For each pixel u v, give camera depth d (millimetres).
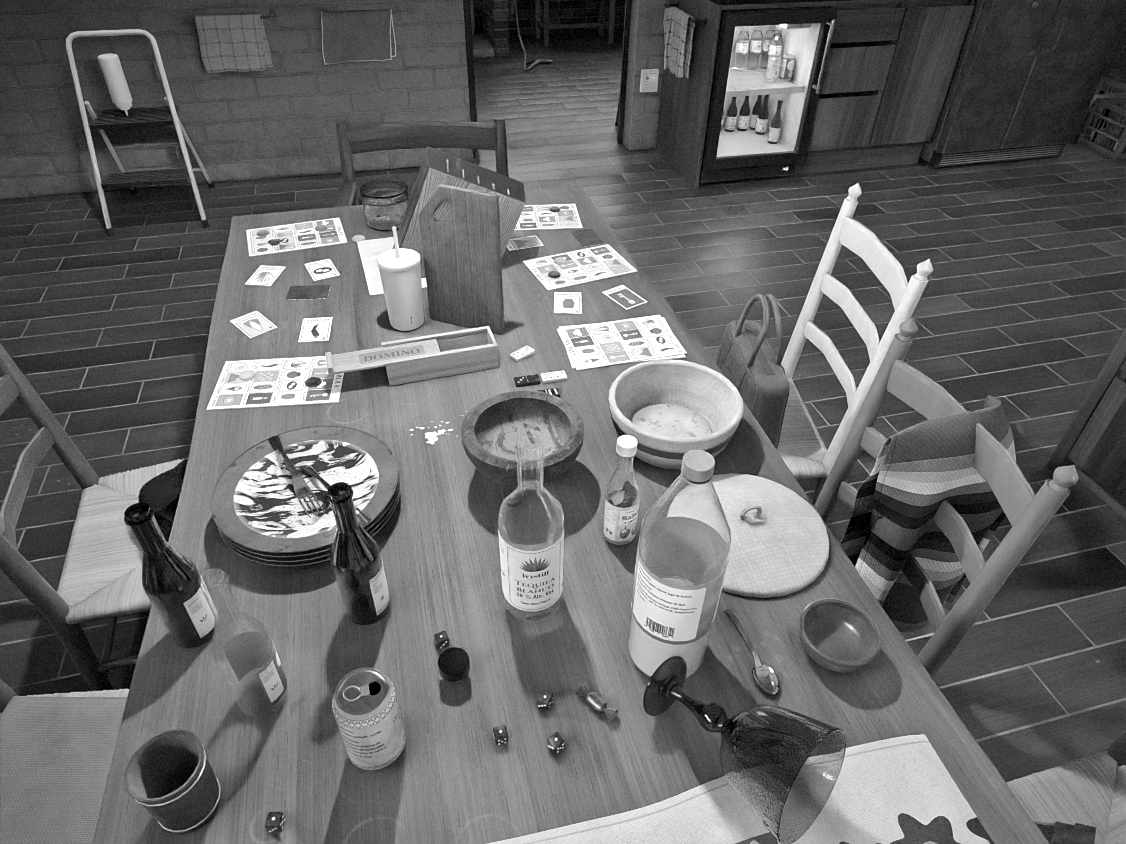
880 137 4185
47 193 3840
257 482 1139
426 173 1566
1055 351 2901
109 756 1123
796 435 1792
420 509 1156
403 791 827
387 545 1099
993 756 1649
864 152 4288
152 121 3406
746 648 975
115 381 2645
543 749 866
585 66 5946
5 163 3708
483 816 808
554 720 894
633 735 881
